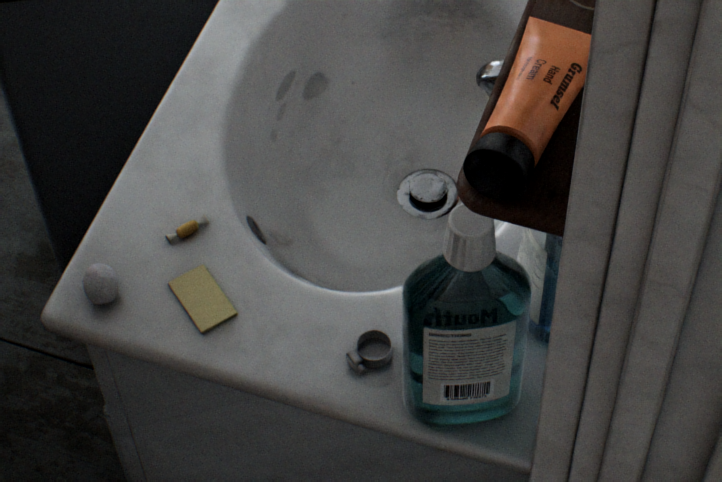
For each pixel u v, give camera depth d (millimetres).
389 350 1267
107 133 1952
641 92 507
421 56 1610
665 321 594
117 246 1317
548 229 998
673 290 576
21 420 2058
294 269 1385
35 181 2006
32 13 1761
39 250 2235
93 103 1902
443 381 1166
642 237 567
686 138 508
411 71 1608
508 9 1573
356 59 1586
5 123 2381
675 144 512
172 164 1376
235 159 1409
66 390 2092
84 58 1836
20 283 2197
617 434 672
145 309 1278
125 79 1878
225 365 1249
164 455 1440
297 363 1254
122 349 1261
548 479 749
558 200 1002
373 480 1343
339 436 1295
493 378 1174
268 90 1490
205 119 1411
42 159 1969
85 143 1959
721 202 538
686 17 473
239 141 1428
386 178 1550
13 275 2205
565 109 1026
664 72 495
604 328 621
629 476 699
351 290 1404
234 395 1295
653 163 532
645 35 492
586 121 533
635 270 584
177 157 1381
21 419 2059
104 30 1805
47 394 2086
